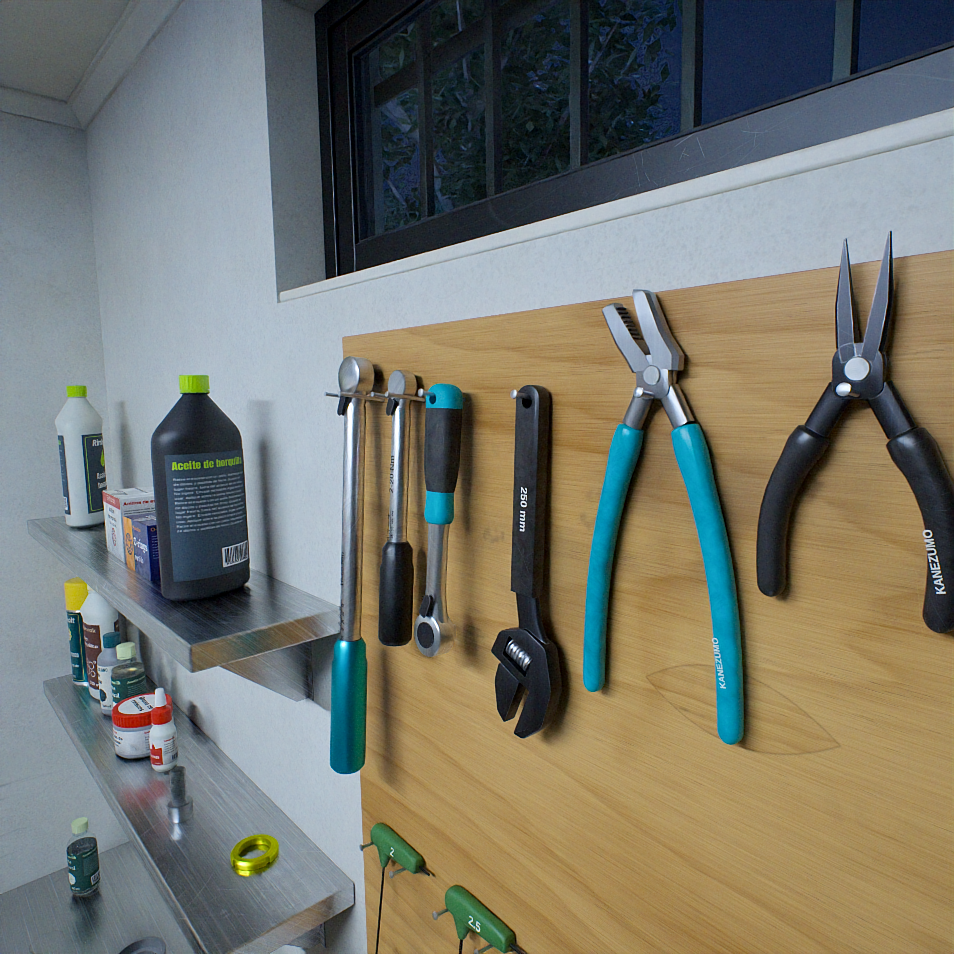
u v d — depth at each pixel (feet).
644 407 1.252
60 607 4.440
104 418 4.523
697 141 1.456
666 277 1.300
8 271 4.113
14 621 4.276
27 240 4.164
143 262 3.678
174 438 2.368
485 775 1.766
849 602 1.048
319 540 2.458
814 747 1.110
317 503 2.443
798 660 1.117
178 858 2.644
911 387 0.958
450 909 1.851
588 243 1.431
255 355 2.719
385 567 1.799
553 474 1.487
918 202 0.981
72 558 3.235
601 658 1.389
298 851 2.673
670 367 1.196
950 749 0.964
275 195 2.497
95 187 4.256
